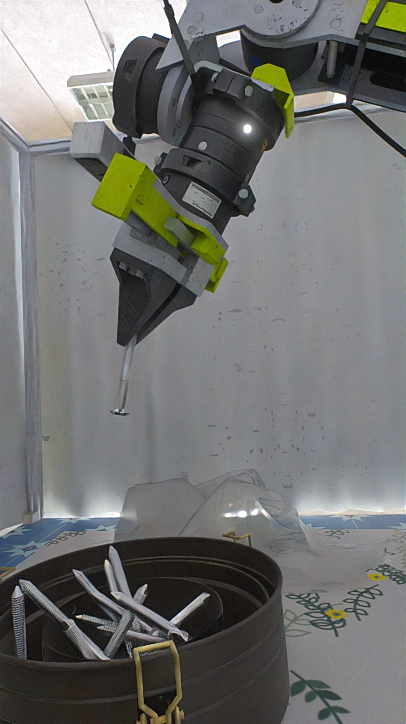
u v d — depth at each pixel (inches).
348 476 31.25
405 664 13.87
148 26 107.29
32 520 31.17
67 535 28.17
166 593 15.35
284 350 31.25
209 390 31.72
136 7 101.81
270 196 32.06
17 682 9.43
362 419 30.83
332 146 32.21
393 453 30.88
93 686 9.04
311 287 31.90
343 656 14.42
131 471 32.37
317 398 31.44
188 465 32.26
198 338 32.18
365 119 14.02
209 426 31.56
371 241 31.32
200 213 12.59
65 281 33.87
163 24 106.92
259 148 13.01
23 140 32.84
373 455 30.40
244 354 32.47
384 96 13.57
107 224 34.07
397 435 30.85
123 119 13.80
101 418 33.68
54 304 34.26
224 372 32.05
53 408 34.06
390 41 11.41
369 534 25.65
